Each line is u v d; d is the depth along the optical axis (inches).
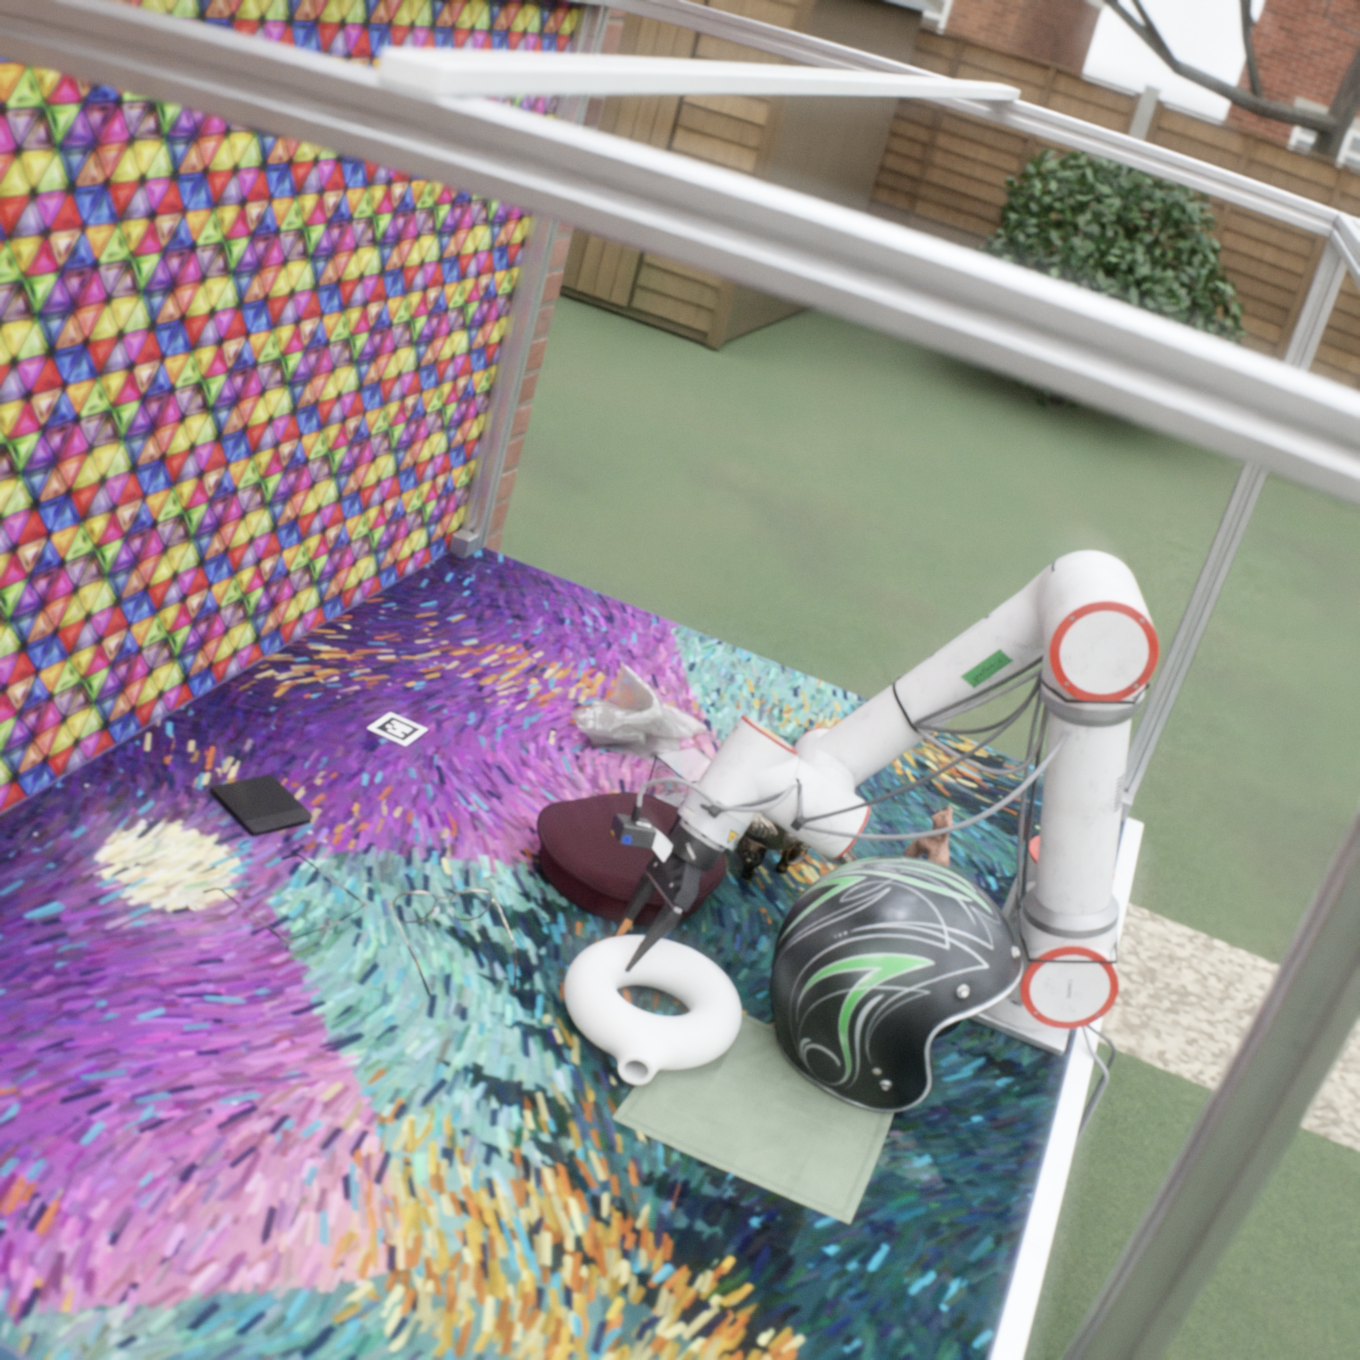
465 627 104.75
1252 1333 106.77
